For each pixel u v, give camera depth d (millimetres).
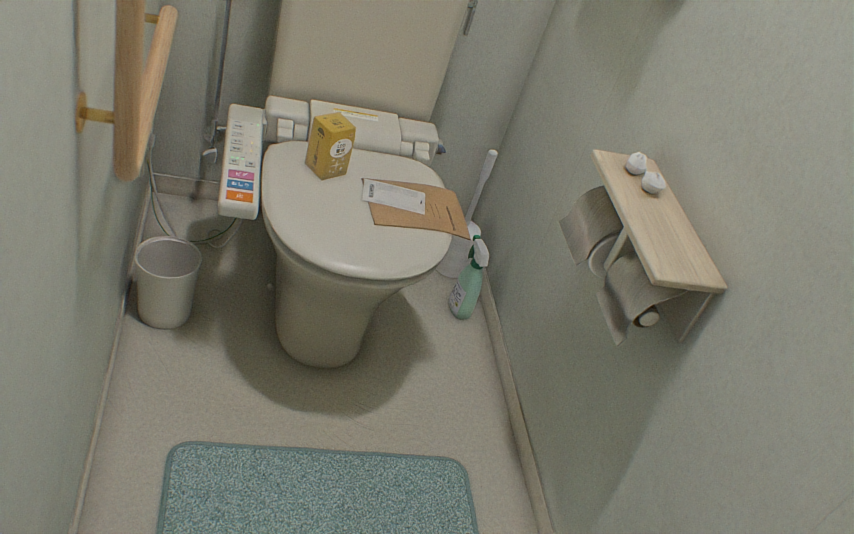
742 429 1098
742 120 1178
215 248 2055
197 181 2148
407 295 2111
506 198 2092
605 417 1463
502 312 2024
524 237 1940
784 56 1105
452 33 1735
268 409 1720
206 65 1937
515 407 1853
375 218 1550
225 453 1601
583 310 1596
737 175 1174
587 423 1526
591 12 1723
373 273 1453
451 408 1856
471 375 1952
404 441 1750
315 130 1571
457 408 1861
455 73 2026
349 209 1555
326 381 1820
